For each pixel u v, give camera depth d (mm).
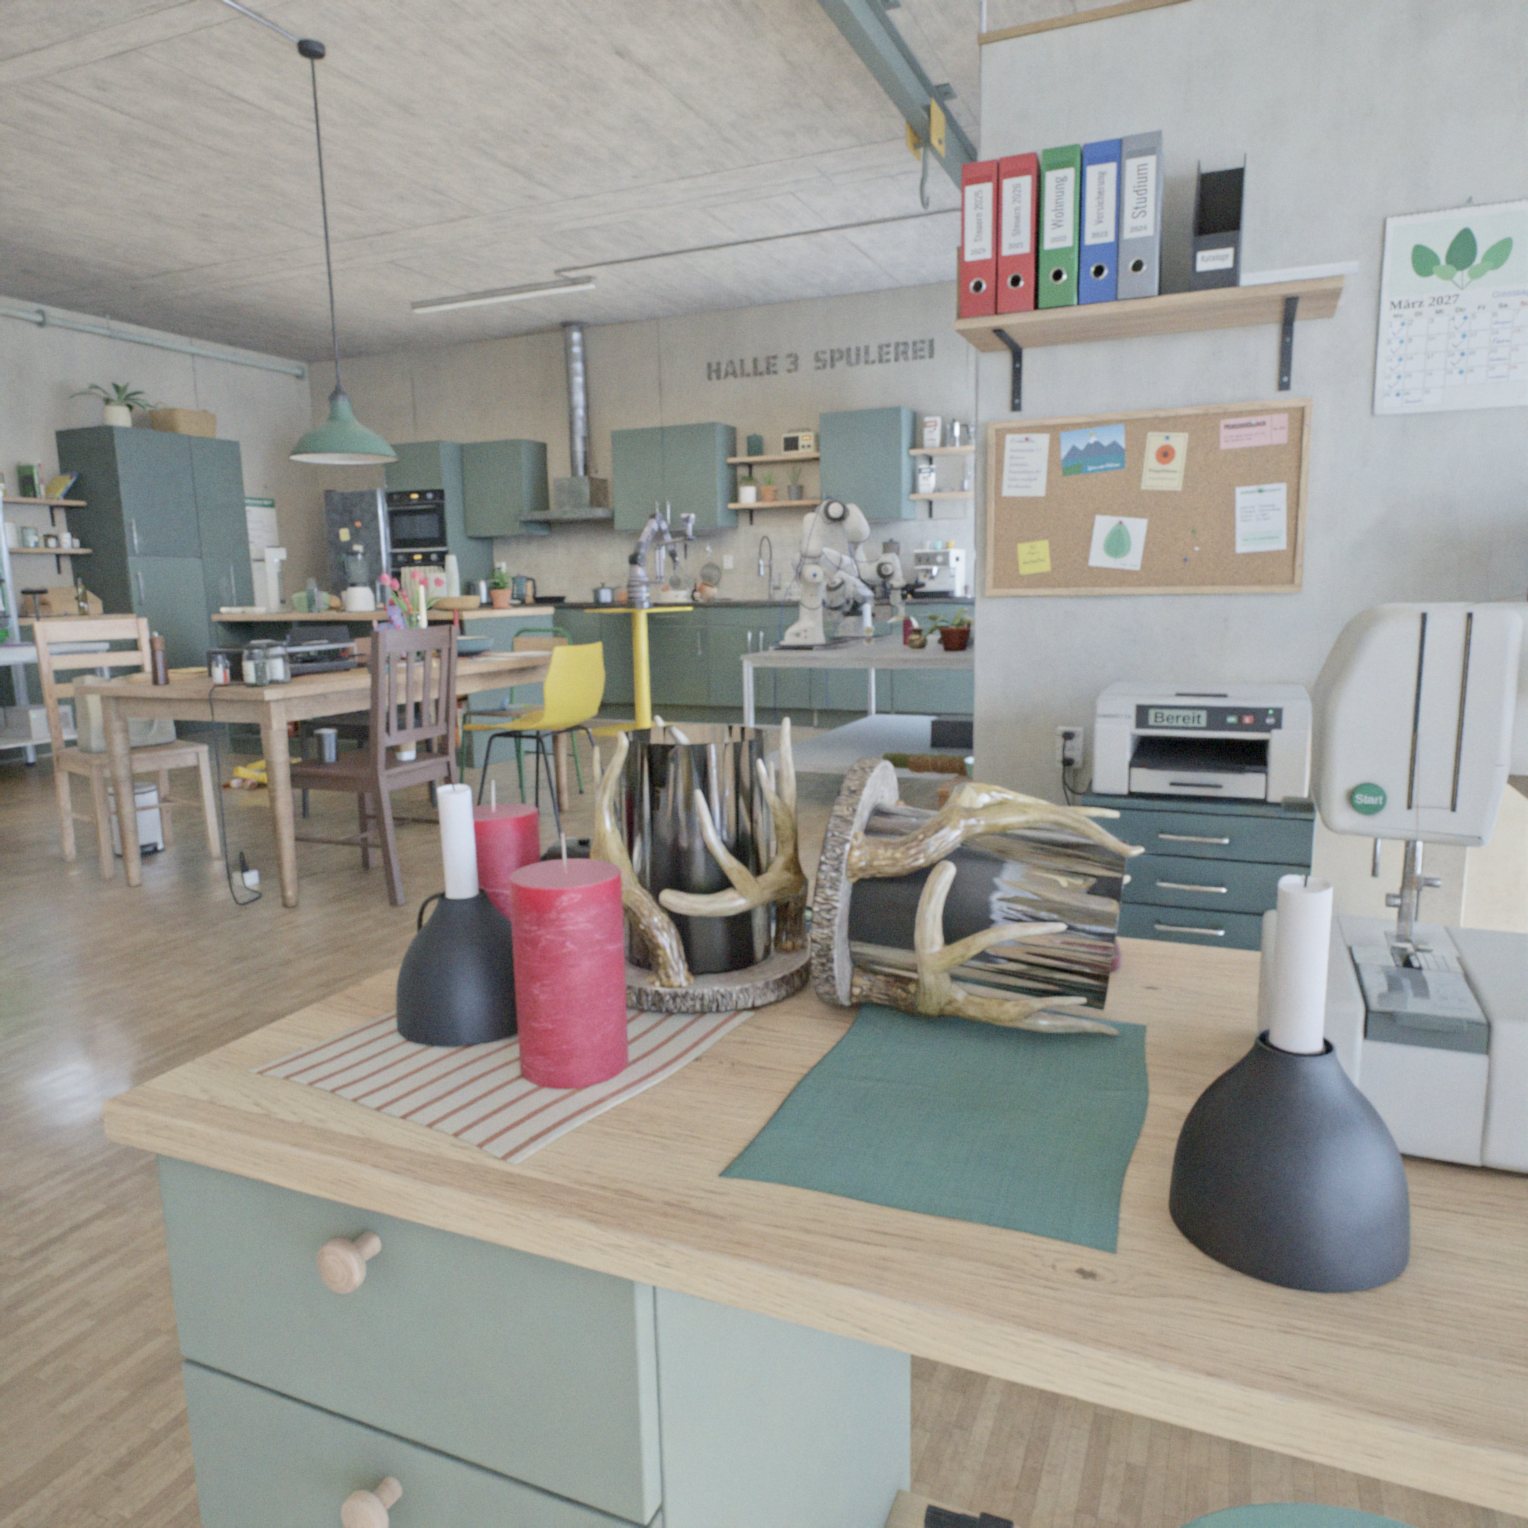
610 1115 649
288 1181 622
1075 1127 623
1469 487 2367
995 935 698
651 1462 588
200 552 8190
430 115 4704
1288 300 2234
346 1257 605
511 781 5973
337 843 3730
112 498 7626
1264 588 2542
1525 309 2274
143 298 7524
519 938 678
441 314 8135
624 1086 684
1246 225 2453
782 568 8305
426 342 9051
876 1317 484
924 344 7632
